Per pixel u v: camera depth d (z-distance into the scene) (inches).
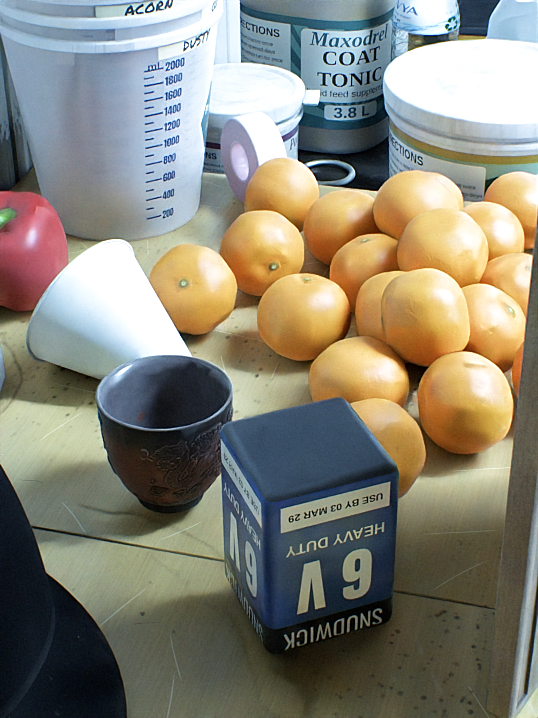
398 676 26.73
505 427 31.76
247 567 26.43
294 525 24.87
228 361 36.16
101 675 25.92
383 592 26.58
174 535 30.32
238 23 67.67
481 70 46.57
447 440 31.74
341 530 25.35
